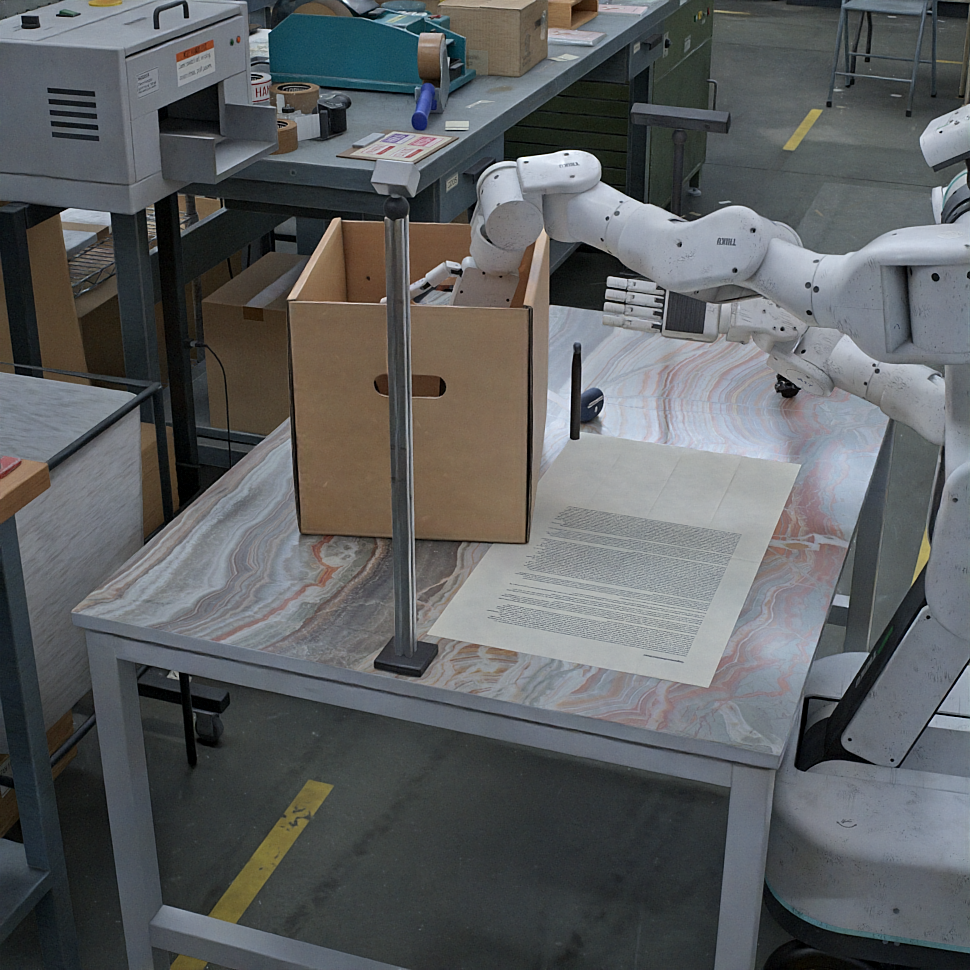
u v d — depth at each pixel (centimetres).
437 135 342.0
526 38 393.5
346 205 326.5
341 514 221.4
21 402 272.9
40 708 224.5
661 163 550.6
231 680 201.9
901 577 358.4
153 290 372.3
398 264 172.5
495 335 208.1
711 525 226.0
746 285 196.1
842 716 235.9
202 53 278.7
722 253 194.7
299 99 358.3
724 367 277.4
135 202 265.9
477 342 208.8
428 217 337.4
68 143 264.2
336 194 326.2
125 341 362.7
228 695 299.2
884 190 629.1
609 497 233.6
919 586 226.6
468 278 220.7
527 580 212.3
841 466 242.9
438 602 207.3
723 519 227.6
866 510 294.2
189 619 203.4
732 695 188.5
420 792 289.5
